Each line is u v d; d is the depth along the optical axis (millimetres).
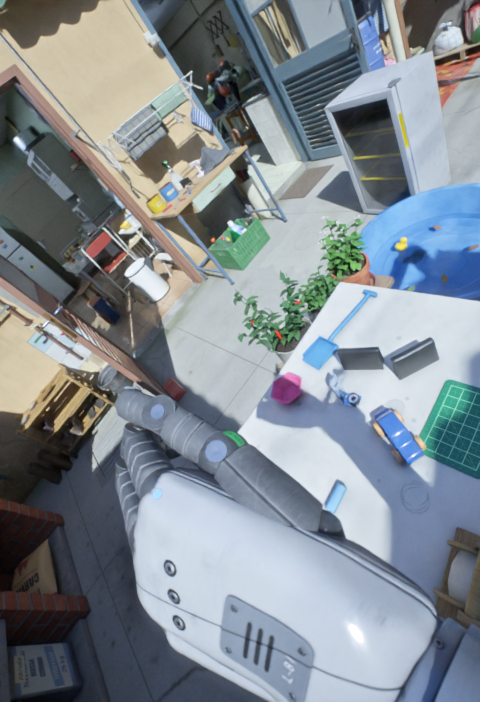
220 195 2916
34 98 1829
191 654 143
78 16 1823
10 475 2320
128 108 2195
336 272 1307
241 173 2903
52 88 1862
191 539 129
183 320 2789
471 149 2143
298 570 111
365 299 886
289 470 709
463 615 319
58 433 2505
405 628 94
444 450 560
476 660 85
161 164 2481
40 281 5053
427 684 84
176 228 2731
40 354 2274
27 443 2357
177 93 2055
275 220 3050
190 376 2258
